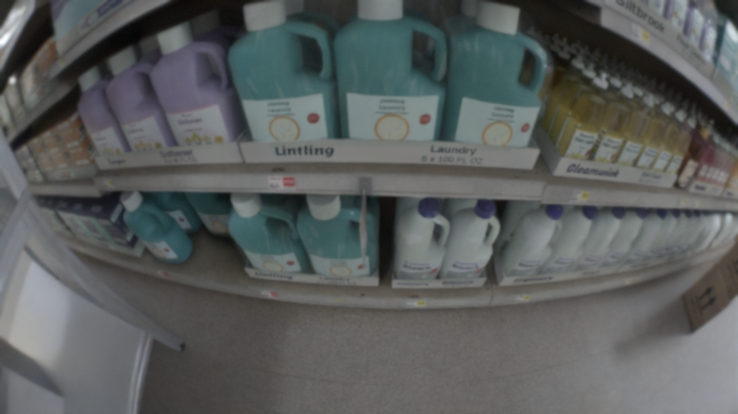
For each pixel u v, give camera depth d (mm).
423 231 613
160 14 577
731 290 374
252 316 850
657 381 518
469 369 736
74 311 505
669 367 534
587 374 652
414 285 769
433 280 745
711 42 182
